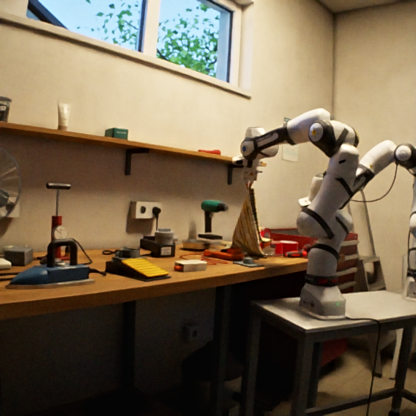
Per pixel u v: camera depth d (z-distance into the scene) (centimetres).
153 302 212.3
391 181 311.6
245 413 165.3
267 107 275.3
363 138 327.5
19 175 128.7
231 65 263.4
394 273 308.0
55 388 171.9
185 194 224.7
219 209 211.7
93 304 105.1
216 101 238.2
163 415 169.1
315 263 152.7
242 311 260.8
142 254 177.8
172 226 219.2
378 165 188.6
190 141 225.0
